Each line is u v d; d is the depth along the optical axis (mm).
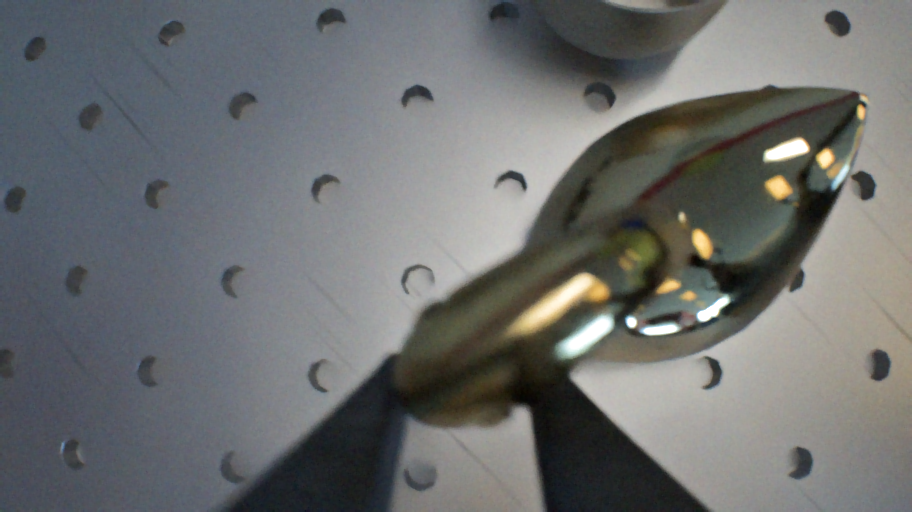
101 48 287
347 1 282
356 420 100
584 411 103
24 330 269
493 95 272
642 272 93
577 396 108
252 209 271
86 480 258
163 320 266
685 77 269
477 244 263
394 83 275
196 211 272
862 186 268
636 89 269
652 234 96
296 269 266
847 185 258
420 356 95
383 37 279
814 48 268
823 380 248
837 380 247
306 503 79
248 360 262
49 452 261
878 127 261
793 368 249
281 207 270
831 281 253
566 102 270
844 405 246
